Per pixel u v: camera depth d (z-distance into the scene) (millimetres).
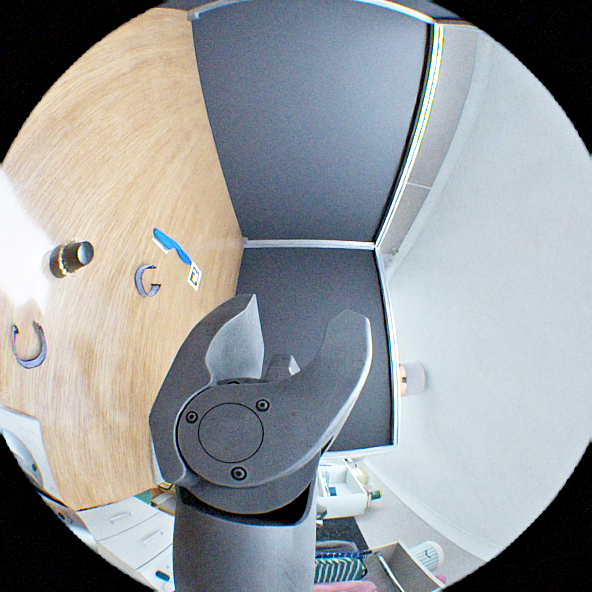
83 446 113
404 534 536
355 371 83
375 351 864
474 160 710
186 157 431
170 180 390
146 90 165
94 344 207
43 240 94
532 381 401
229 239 878
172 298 466
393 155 602
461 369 1010
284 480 55
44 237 95
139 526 217
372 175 706
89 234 188
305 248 1106
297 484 53
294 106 464
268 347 883
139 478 205
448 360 1174
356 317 122
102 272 231
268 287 1008
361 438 701
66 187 111
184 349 89
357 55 257
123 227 270
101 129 125
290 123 526
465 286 1037
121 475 162
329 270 1044
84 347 184
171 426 57
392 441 673
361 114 471
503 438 457
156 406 63
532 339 459
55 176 79
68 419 108
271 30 176
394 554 283
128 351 294
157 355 390
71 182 117
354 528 735
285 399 72
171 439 53
